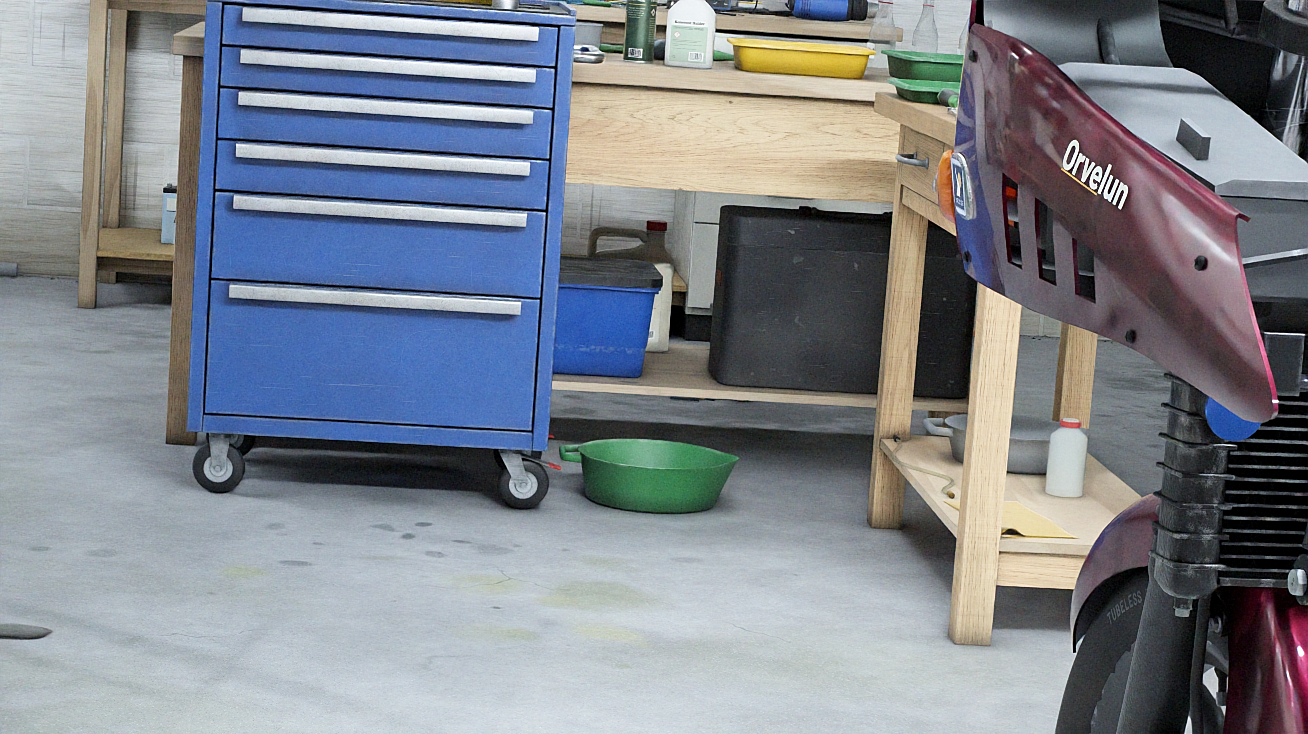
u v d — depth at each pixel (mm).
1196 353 1828
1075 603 2615
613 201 8212
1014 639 4643
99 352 6859
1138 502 2474
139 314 7522
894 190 5821
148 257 7554
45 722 3796
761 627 4602
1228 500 2034
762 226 5864
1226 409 1970
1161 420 6986
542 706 4047
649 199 8220
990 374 4513
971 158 2205
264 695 4001
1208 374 1817
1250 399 1762
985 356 4508
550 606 4641
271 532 5037
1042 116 2048
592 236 6291
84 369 6601
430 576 4790
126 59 8012
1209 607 2218
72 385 6378
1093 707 2624
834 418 6670
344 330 5249
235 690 4016
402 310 5252
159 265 7604
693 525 5354
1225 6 2249
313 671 4144
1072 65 2115
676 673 4279
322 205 5175
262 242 5211
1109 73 2104
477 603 4626
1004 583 4581
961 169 2231
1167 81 2099
